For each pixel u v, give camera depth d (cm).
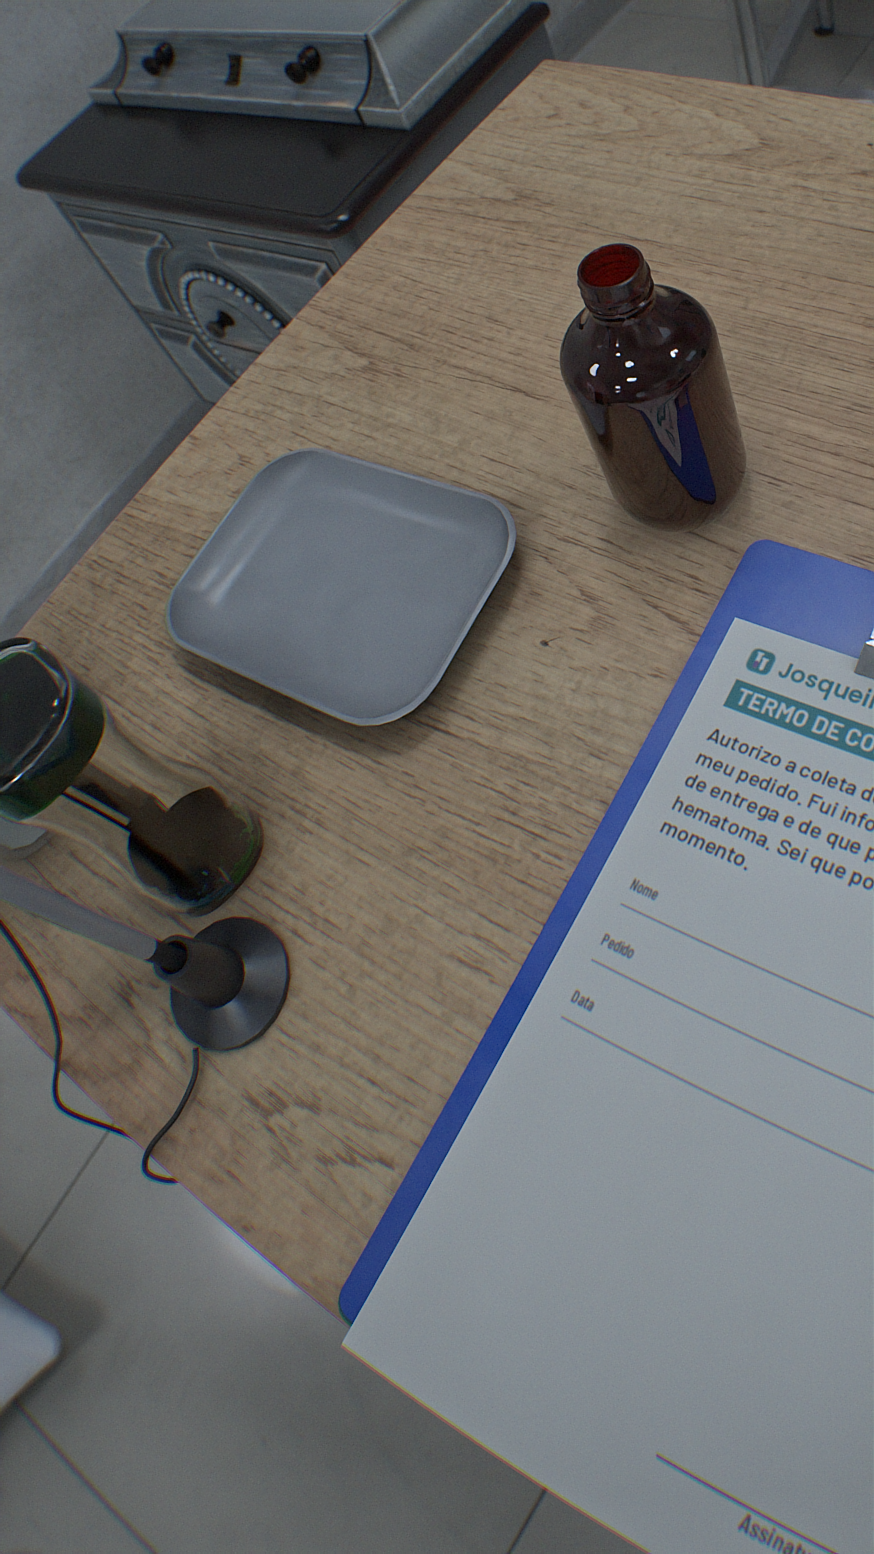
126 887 41.2
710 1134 31.7
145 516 54.9
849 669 41.6
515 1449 26.4
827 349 53.1
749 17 164.3
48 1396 84.0
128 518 55.0
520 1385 27.6
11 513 139.0
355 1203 32.1
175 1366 85.4
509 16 104.3
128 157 104.4
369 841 40.9
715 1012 34.2
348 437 55.6
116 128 109.5
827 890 36.2
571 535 48.8
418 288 62.4
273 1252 31.3
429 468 53.1
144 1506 76.9
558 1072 33.8
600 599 46.3
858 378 51.5
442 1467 77.7
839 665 41.8
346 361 59.5
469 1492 76.1
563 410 53.8
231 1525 75.5
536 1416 27.0
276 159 97.1
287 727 45.0
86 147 108.3
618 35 225.9
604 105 71.2
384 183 91.8
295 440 56.3
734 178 63.3
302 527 51.8
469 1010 36.0
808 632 43.0
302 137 98.7
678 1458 25.7
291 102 99.8
